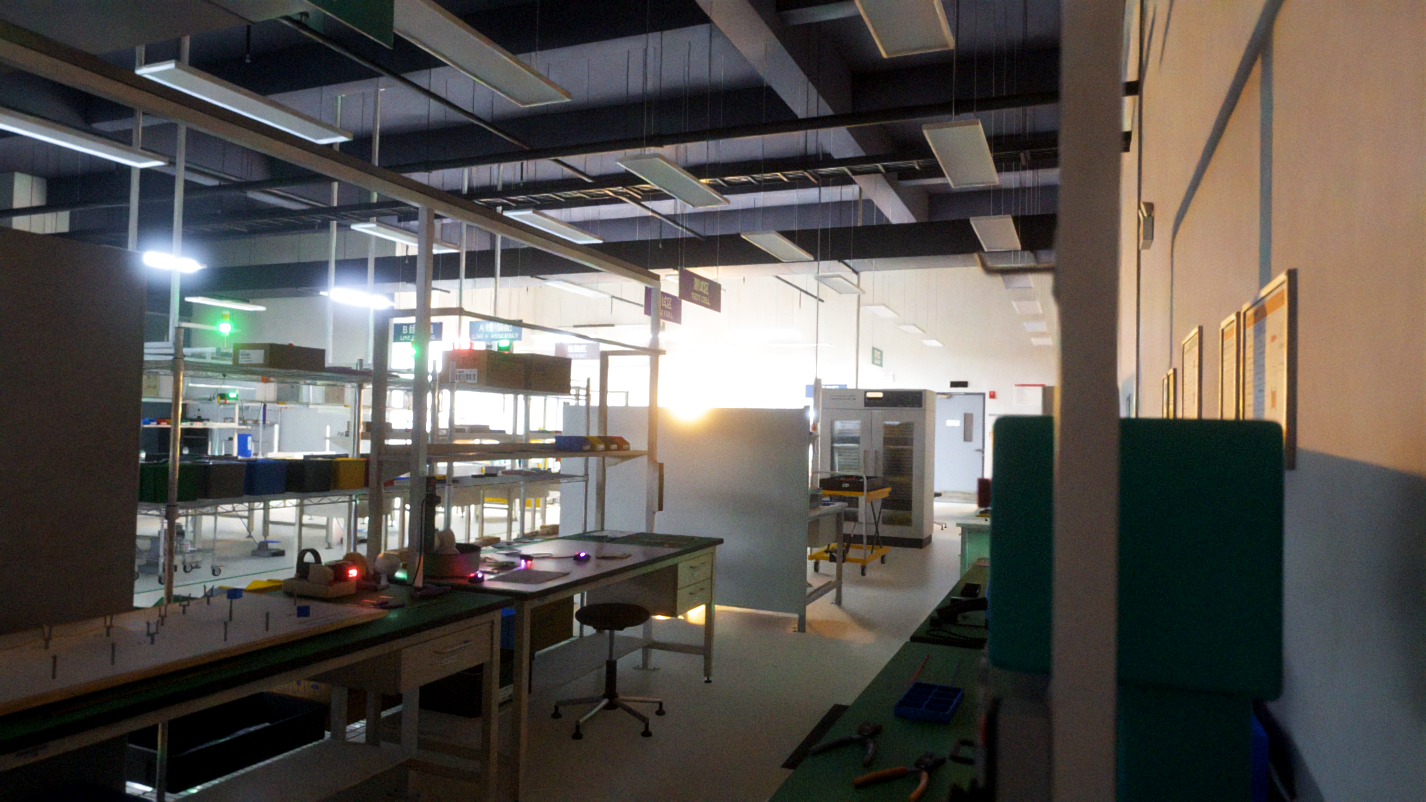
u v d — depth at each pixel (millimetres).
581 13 8347
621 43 8292
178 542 7828
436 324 12777
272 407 17752
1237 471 823
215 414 18351
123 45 4752
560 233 8386
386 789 3204
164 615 2314
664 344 19624
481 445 3922
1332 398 1224
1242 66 1973
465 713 3432
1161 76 4141
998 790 621
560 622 4819
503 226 3606
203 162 12480
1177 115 3381
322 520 11653
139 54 8777
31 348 2328
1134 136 6425
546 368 4716
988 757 624
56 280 2382
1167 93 3818
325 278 15209
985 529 5490
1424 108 904
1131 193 6738
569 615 4909
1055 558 615
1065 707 609
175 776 2766
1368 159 1082
